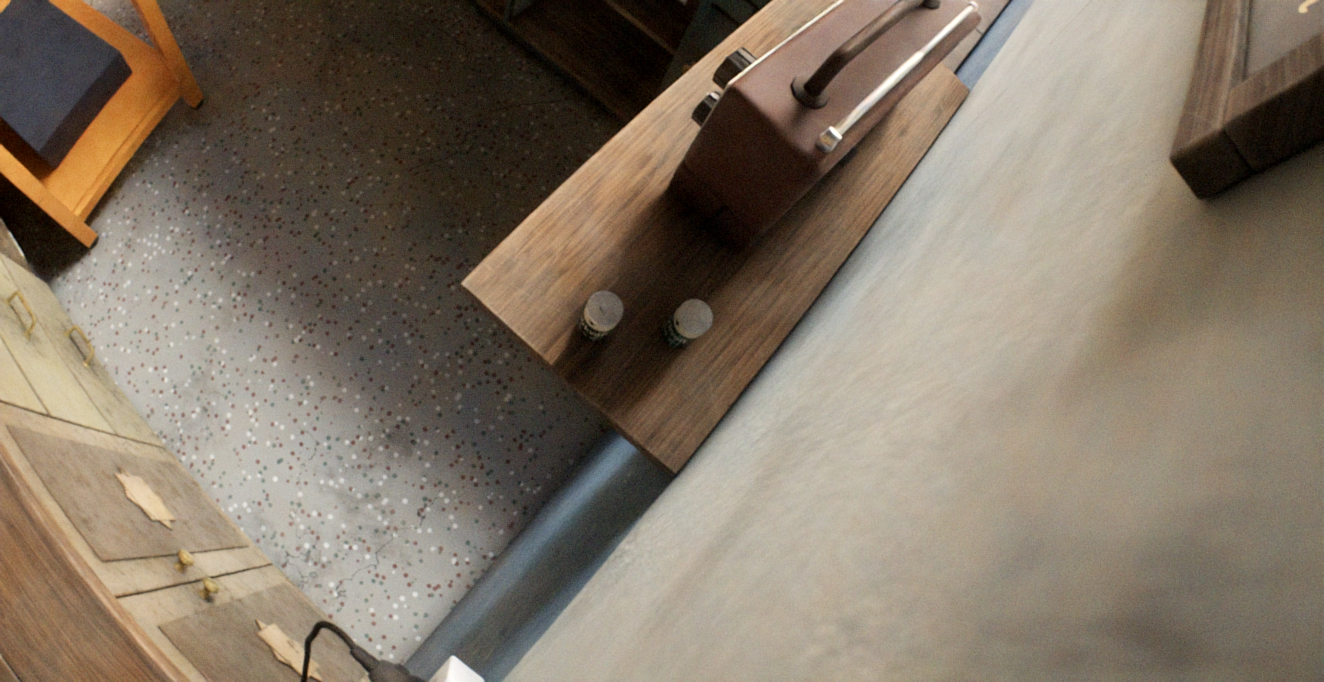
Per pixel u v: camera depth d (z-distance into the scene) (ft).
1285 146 0.421
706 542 1.153
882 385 1.008
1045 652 0.365
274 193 5.022
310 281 4.960
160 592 2.369
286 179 5.069
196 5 5.154
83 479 2.465
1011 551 0.475
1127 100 0.887
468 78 5.628
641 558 1.434
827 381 1.278
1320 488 0.249
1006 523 0.507
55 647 1.717
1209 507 0.323
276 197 5.020
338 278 5.020
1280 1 0.496
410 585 4.673
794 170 1.509
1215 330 0.417
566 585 1.884
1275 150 0.432
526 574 2.784
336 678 3.281
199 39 5.101
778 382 1.624
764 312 1.924
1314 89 0.365
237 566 3.530
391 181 5.280
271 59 5.237
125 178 4.701
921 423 0.794
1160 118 0.738
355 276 5.056
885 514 0.703
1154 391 0.446
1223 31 0.559
